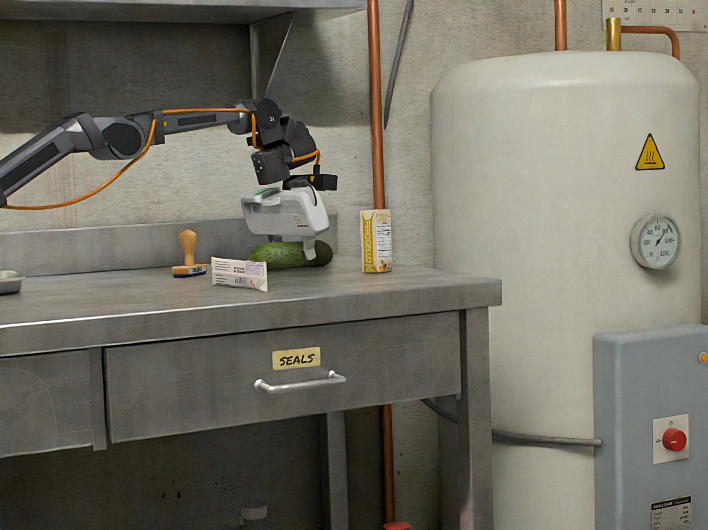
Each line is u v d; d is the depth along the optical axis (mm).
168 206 2119
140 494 2135
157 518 2153
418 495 2392
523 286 1964
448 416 2062
